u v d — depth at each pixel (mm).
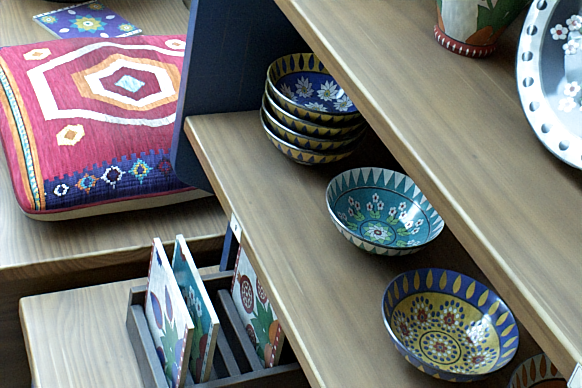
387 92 713
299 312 873
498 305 872
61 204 1224
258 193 1017
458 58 786
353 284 920
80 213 1250
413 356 790
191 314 1092
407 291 881
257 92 1153
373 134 1166
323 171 1077
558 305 536
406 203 1013
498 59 799
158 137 1310
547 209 618
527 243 582
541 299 538
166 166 1296
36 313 1190
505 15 761
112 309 1220
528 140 691
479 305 884
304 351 834
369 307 897
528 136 696
